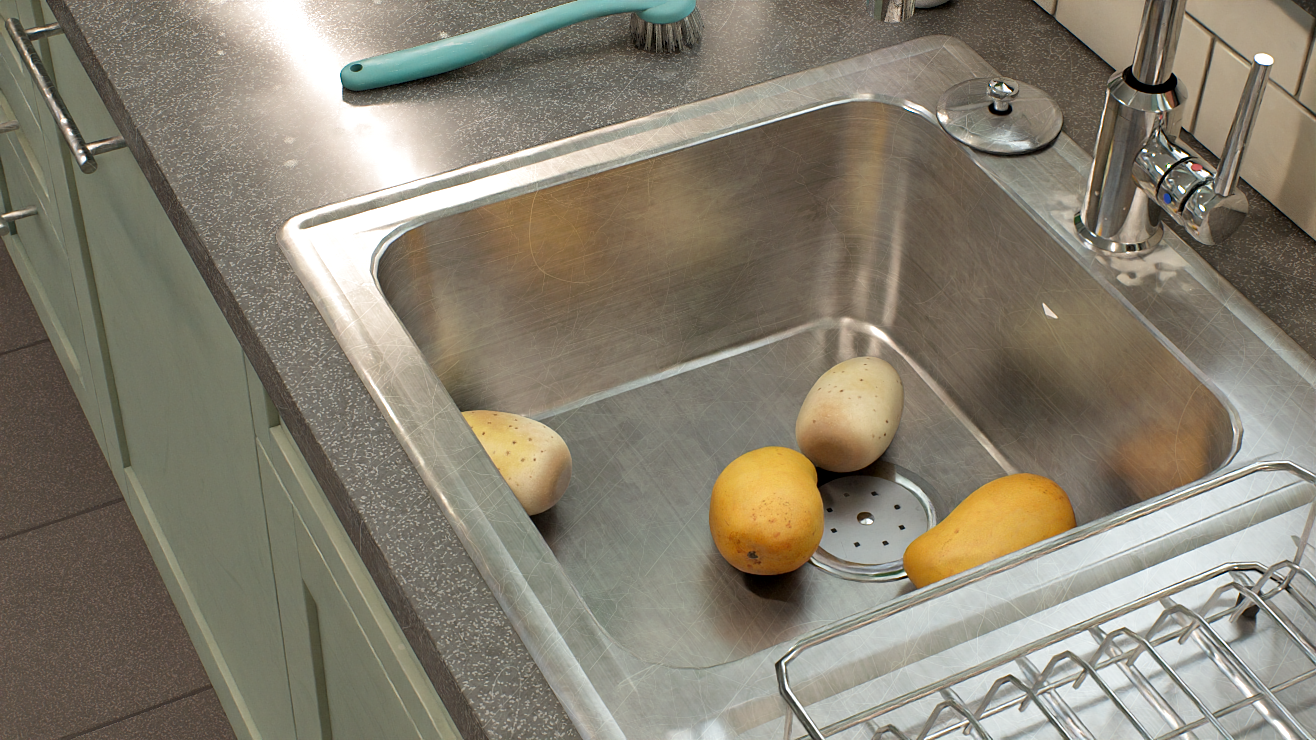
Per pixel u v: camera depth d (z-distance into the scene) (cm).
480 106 141.2
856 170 146.1
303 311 125.6
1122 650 108.3
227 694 194.1
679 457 143.0
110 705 218.7
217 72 143.4
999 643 108.5
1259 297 128.6
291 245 129.4
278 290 126.9
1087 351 132.2
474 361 140.5
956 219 141.7
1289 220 134.2
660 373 148.9
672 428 145.1
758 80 144.2
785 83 143.3
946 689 106.0
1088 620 107.6
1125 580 111.9
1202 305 127.5
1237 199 122.1
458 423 118.5
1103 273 129.6
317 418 118.9
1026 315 137.2
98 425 220.4
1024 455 141.4
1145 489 130.4
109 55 144.6
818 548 137.1
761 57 146.3
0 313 263.2
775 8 150.8
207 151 136.9
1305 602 108.8
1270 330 125.8
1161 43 122.3
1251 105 117.2
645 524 138.4
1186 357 124.1
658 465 142.4
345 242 130.0
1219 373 123.1
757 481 132.4
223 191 133.8
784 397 147.6
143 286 173.0
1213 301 127.8
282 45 146.0
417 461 116.2
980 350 143.0
